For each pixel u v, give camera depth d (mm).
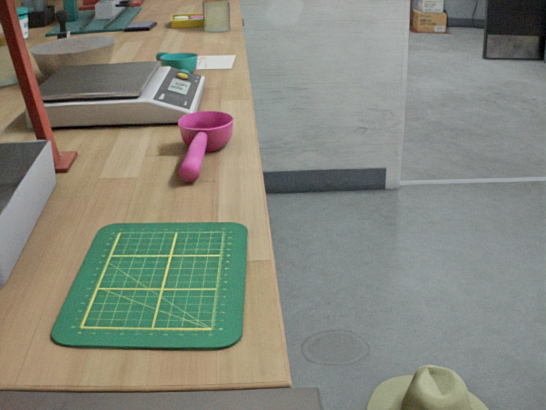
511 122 3741
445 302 2050
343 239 2447
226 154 737
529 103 4125
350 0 2500
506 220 2570
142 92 828
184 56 1095
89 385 383
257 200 626
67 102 822
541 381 1671
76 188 657
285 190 2827
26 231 550
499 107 4020
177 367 402
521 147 3350
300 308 2039
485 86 4491
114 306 459
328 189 2838
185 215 598
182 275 498
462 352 1812
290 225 2555
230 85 1011
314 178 2811
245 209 608
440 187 2874
